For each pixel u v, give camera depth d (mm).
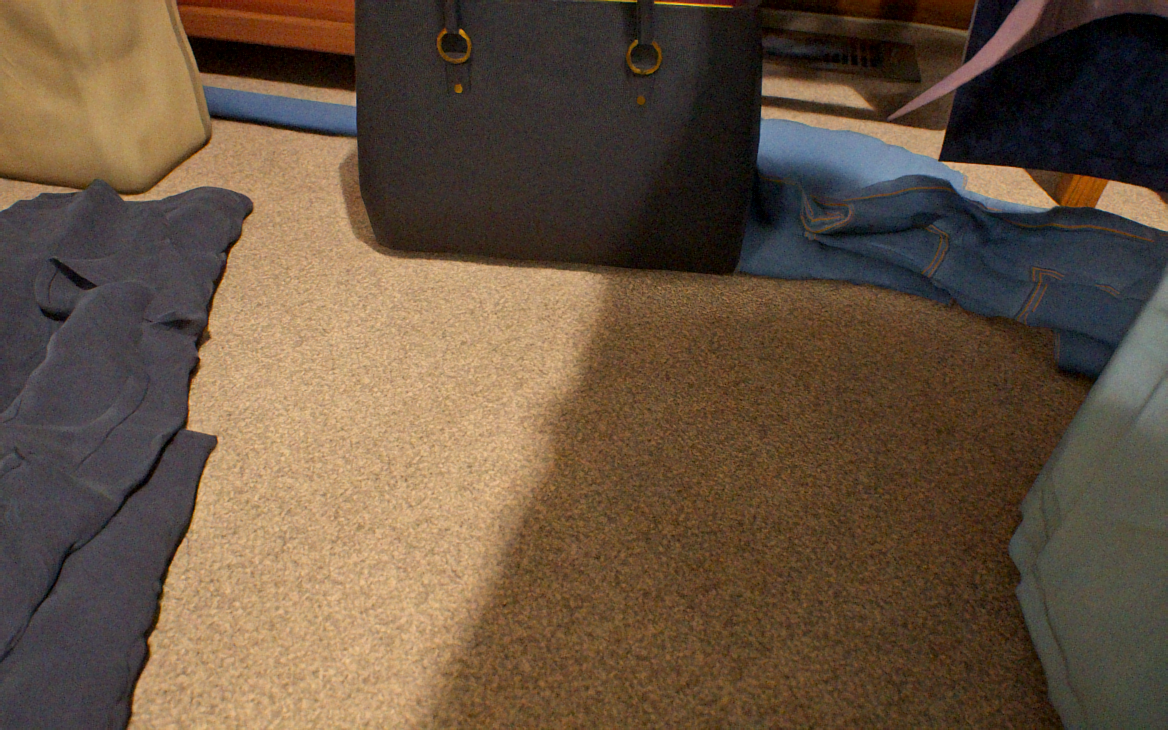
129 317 505
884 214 603
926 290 618
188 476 447
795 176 713
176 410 483
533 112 544
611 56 518
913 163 709
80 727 329
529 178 574
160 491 430
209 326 572
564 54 521
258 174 744
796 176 713
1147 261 603
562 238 607
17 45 618
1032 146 433
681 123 538
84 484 395
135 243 561
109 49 637
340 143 796
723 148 547
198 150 773
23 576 362
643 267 619
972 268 623
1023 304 574
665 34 506
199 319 529
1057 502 376
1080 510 349
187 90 734
